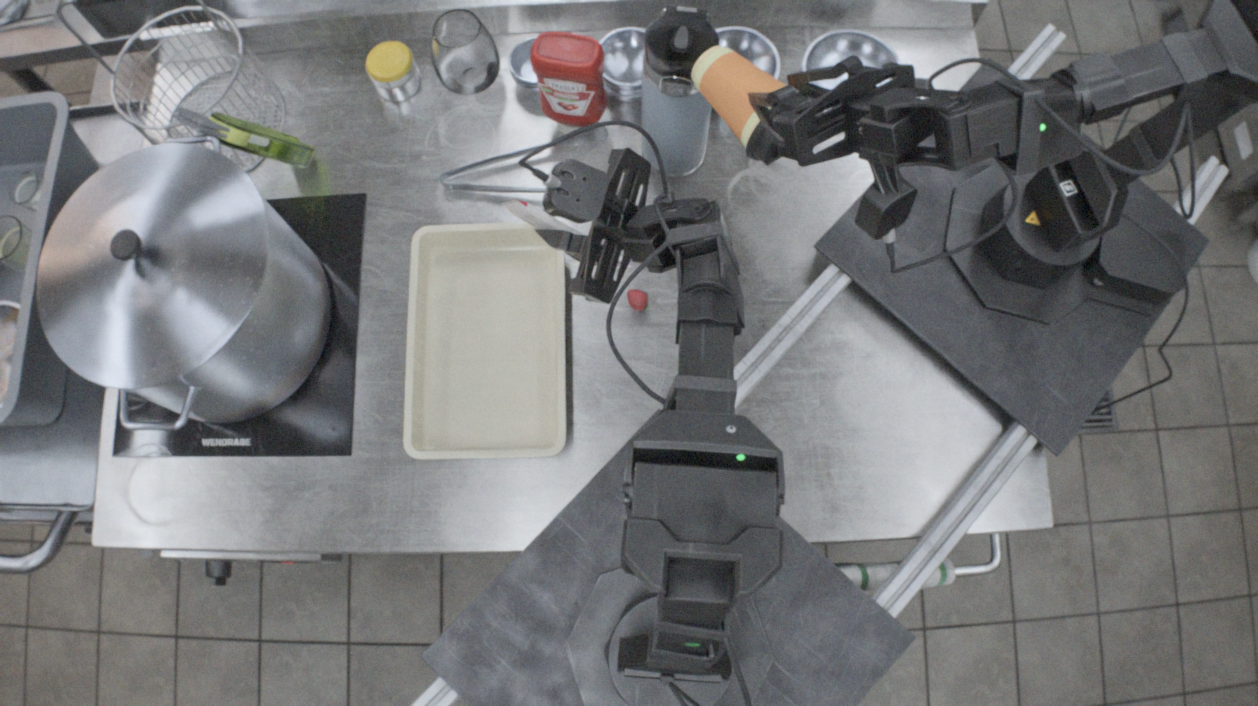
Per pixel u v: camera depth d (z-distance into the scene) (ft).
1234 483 5.971
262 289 2.781
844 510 3.255
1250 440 6.051
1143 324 3.296
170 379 2.661
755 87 2.626
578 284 2.750
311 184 3.642
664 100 3.025
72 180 3.604
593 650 2.999
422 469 3.322
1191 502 5.945
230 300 2.708
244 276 2.731
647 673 2.569
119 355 2.658
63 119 3.437
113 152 3.900
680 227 2.509
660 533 1.734
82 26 3.913
